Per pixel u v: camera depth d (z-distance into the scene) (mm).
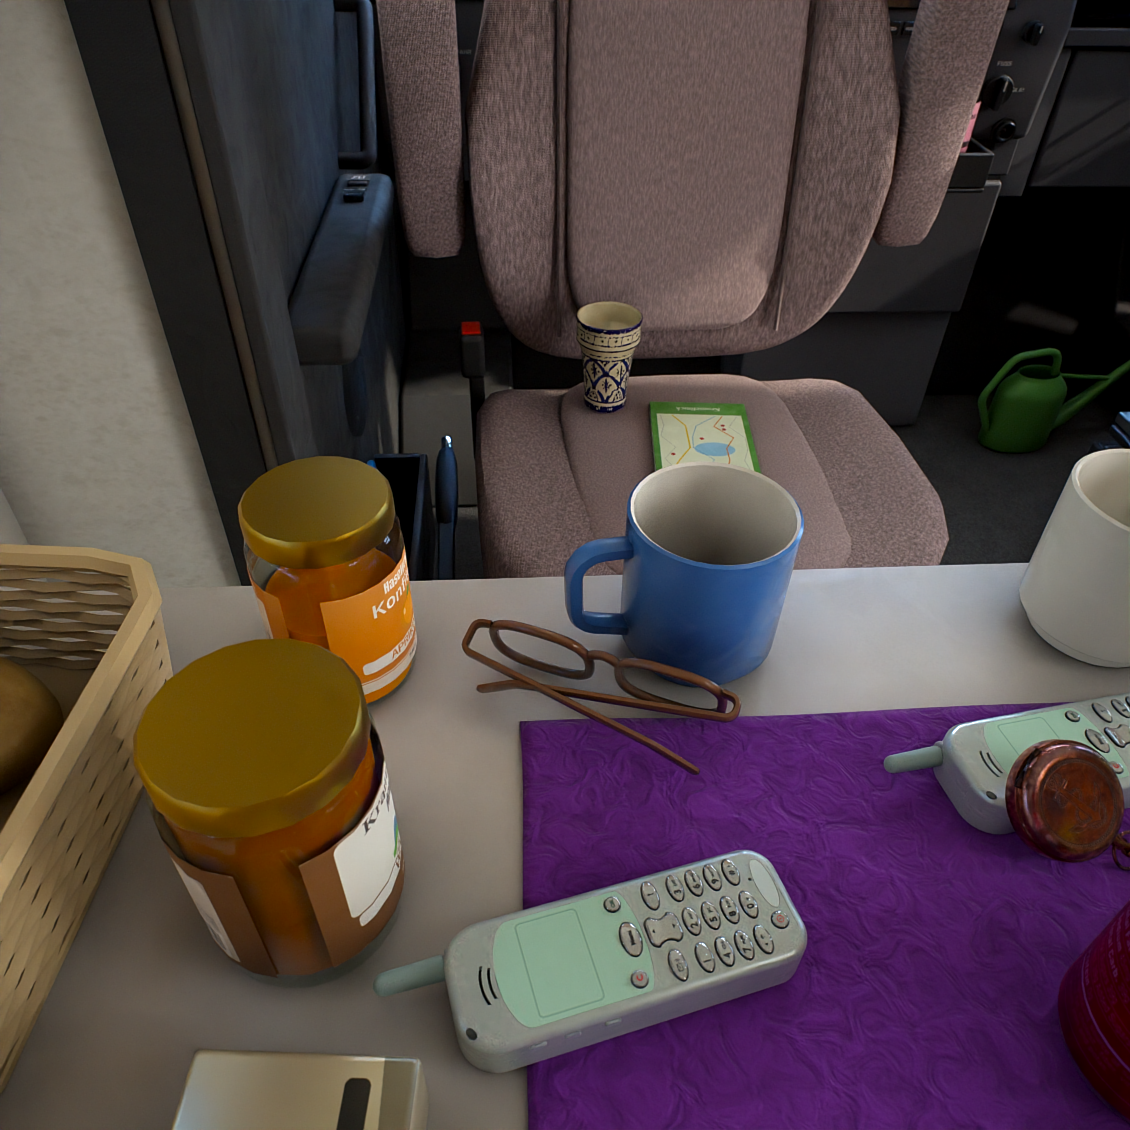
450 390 1776
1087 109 1603
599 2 940
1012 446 1923
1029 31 1424
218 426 685
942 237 1685
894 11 1409
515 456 1034
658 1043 319
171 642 467
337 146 1178
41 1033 321
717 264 1105
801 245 1108
